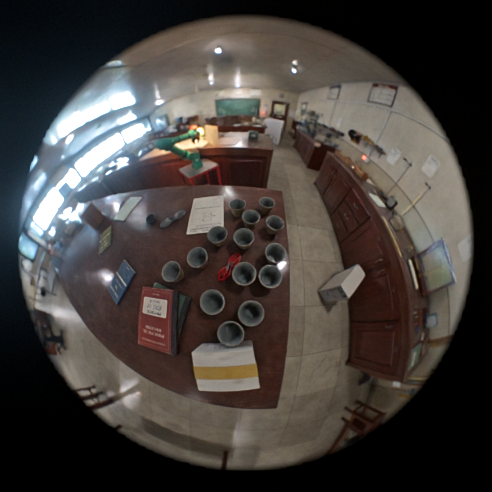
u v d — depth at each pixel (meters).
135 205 0.727
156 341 0.310
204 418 0.412
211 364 0.243
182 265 0.510
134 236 0.583
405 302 0.391
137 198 0.771
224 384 0.208
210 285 0.473
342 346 0.883
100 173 1.635
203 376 0.217
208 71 1.339
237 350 0.277
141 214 0.677
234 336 0.361
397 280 0.539
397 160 0.671
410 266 0.477
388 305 0.560
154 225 0.625
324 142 2.272
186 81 1.759
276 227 0.606
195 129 0.992
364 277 0.972
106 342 0.245
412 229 0.648
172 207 0.701
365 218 1.031
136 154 1.558
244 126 2.495
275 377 0.283
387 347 0.368
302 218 1.854
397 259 0.572
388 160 0.844
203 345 0.325
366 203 1.007
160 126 5.226
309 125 3.447
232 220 0.646
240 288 0.471
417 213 0.545
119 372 0.493
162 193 0.788
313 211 1.957
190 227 0.615
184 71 0.996
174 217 0.648
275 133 3.597
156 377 0.234
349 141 1.640
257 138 1.562
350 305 1.134
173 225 0.625
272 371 0.298
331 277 1.358
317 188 2.373
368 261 0.952
